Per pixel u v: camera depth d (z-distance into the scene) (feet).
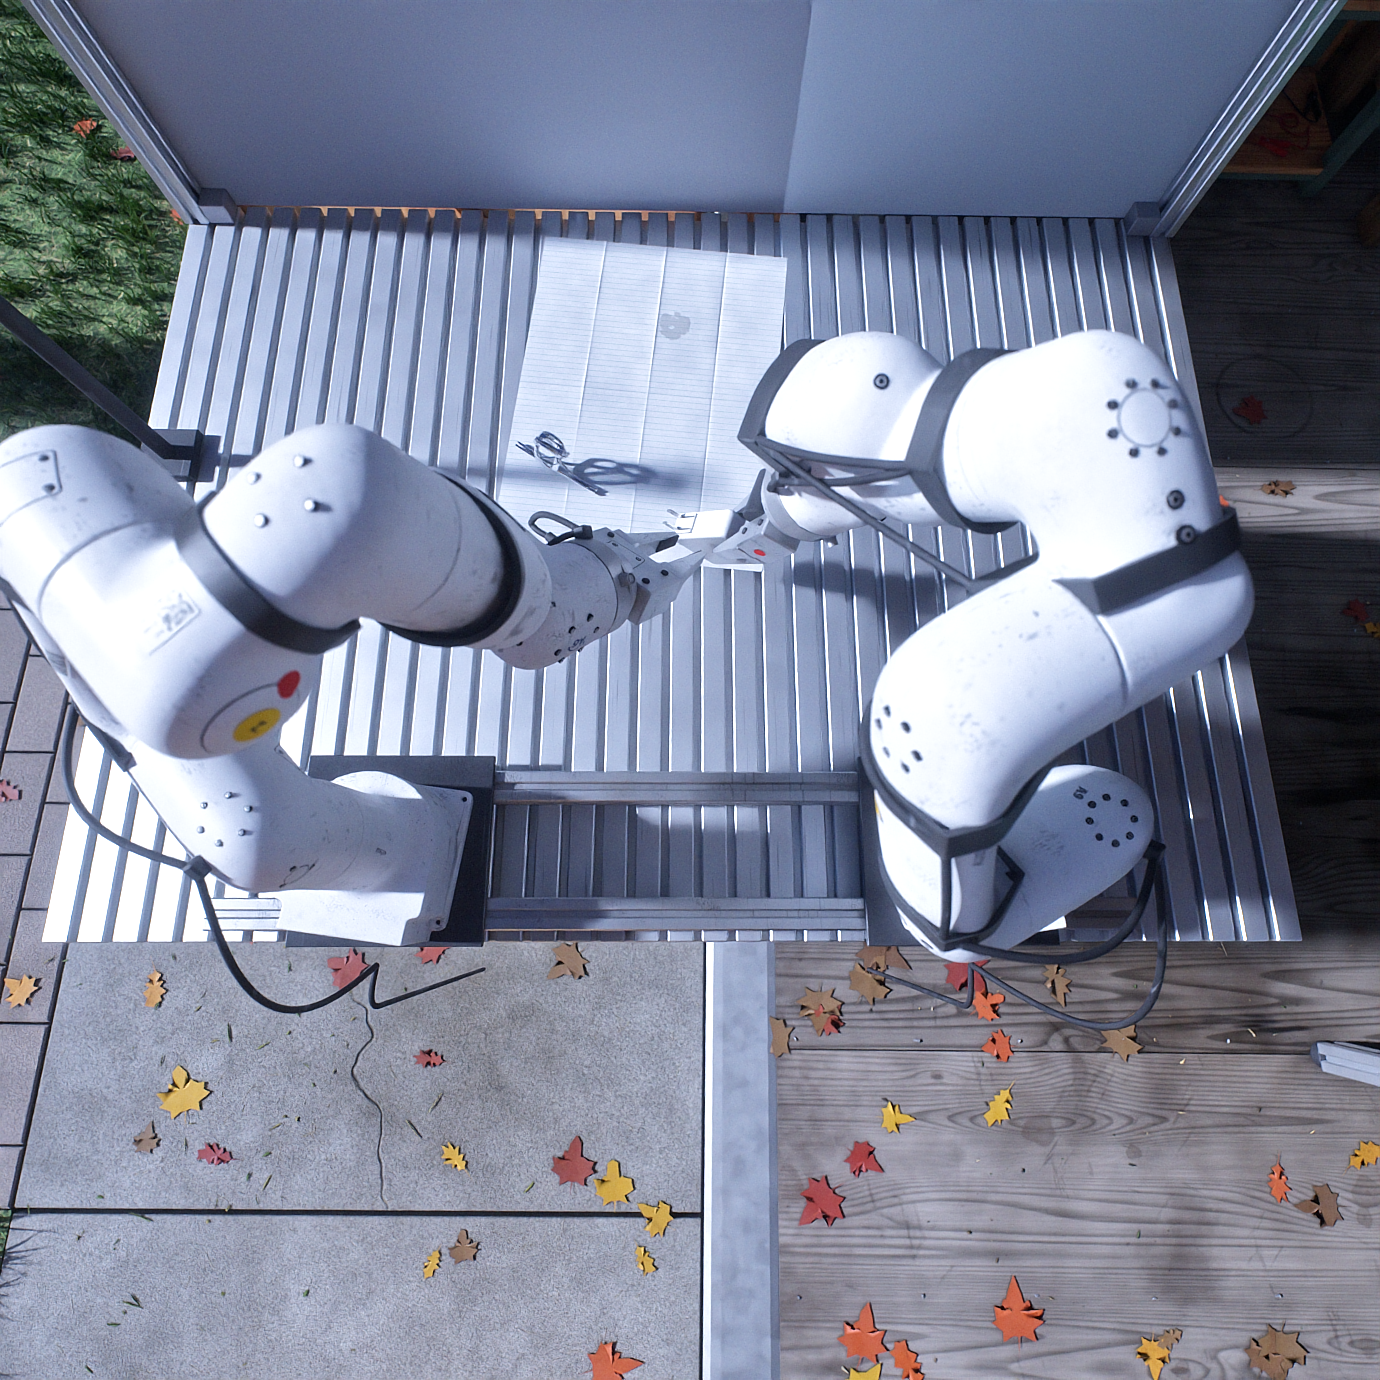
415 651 2.762
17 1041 4.660
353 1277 4.377
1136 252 3.213
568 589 1.743
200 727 1.047
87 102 6.511
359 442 1.044
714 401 2.997
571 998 4.771
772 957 4.848
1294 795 5.167
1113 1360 4.337
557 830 2.572
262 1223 4.437
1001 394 1.110
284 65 2.659
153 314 5.965
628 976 4.809
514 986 4.783
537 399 2.986
